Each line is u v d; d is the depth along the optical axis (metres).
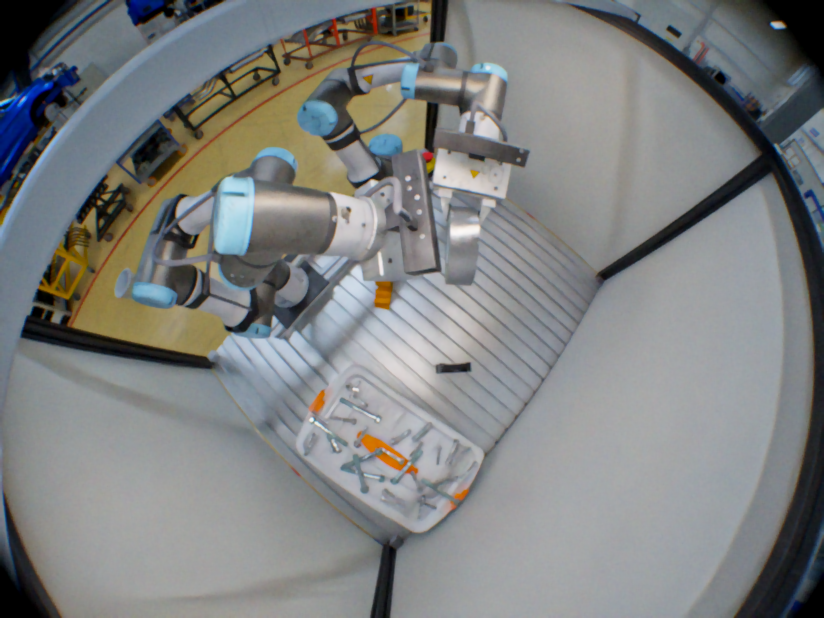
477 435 0.643
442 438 0.465
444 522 0.503
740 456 0.099
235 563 0.237
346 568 0.398
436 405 0.661
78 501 0.098
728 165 0.214
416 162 0.212
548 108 0.446
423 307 0.720
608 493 0.226
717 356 0.187
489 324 0.712
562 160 0.545
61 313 1.427
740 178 0.197
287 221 0.172
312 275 0.688
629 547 0.145
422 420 0.468
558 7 0.214
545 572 0.201
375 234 0.237
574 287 0.744
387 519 0.585
